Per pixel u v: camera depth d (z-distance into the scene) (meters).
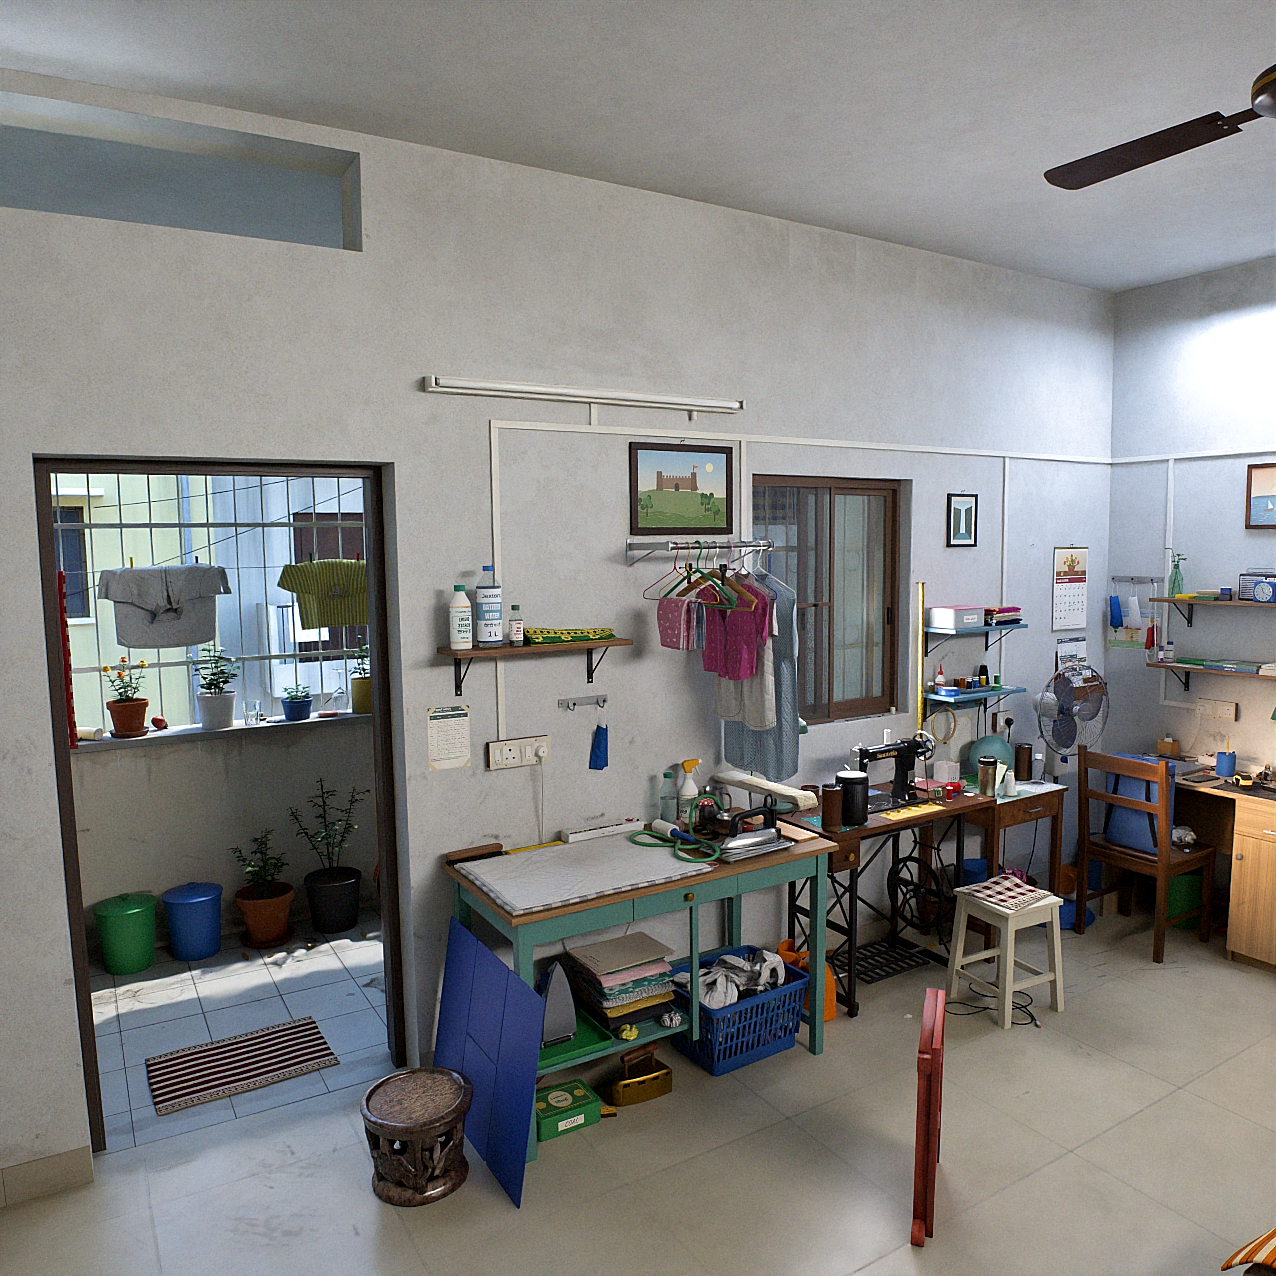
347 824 4.621
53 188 3.223
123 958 4.043
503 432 3.191
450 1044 3.102
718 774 3.703
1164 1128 2.889
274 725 4.500
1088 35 2.328
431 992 3.216
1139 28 2.290
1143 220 3.722
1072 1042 3.418
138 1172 2.748
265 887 4.402
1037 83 2.588
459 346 3.088
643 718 3.568
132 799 4.250
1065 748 4.500
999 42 2.370
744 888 3.148
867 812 3.587
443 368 3.066
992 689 4.349
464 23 2.265
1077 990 3.818
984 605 4.509
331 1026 3.621
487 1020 2.880
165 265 2.628
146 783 4.275
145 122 2.615
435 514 3.093
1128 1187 2.625
